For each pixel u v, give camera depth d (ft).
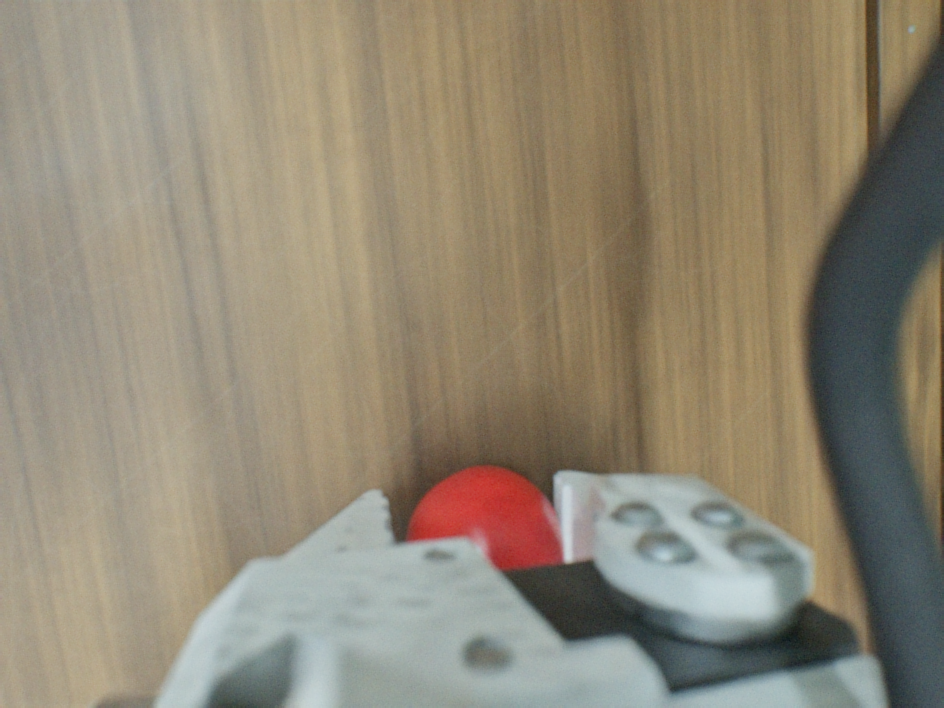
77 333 0.376
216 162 0.386
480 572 0.187
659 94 0.457
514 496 0.360
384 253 0.418
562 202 0.446
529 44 0.429
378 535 0.290
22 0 0.352
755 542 0.172
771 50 0.477
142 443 0.391
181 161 0.381
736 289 0.490
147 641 0.404
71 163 0.366
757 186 0.486
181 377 0.393
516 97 0.430
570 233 0.450
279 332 0.406
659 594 0.166
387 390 0.428
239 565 0.414
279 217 0.399
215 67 0.381
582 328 0.460
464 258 0.432
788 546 0.179
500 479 0.376
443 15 0.412
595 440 0.472
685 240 0.475
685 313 0.481
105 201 0.373
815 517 0.533
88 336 0.378
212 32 0.378
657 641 0.165
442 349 0.435
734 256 0.487
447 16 0.413
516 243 0.441
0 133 0.356
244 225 0.394
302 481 0.419
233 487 0.408
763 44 0.475
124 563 0.396
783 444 0.517
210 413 0.400
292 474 0.417
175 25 0.373
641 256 0.467
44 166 0.363
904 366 1.786
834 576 0.545
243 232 0.394
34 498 0.379
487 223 0.434
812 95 0.490
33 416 0.375
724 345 0.493
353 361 0.420
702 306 0.484
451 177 0.424
